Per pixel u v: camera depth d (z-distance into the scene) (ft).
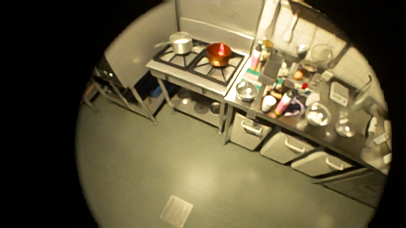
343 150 2.819
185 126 5.605
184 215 4.384
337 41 2.814
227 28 3.664
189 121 5.715
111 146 4.881
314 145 3.662
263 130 3.752
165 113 5.716
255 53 2.912
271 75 2.192
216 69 3.652
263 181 5.155
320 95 3.372
